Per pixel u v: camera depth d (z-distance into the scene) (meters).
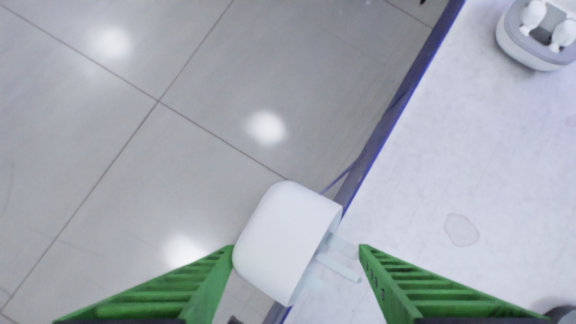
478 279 0.292
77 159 1.035
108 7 1.129
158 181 1.040
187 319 0.110
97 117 1.061
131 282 0.984
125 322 0.108
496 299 0.122
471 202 0.304
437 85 0.321
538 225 0.304
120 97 1.078
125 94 1.081
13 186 1.008
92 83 1.079
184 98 1.093
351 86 1.143
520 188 0.309
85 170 1.031
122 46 1.109
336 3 1.194
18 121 1.042
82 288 0.972
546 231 0.304
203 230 1.024
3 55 1.074
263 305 1.000
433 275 0.147
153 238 1.010
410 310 0.114
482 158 0.312
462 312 0.118
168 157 1.055
